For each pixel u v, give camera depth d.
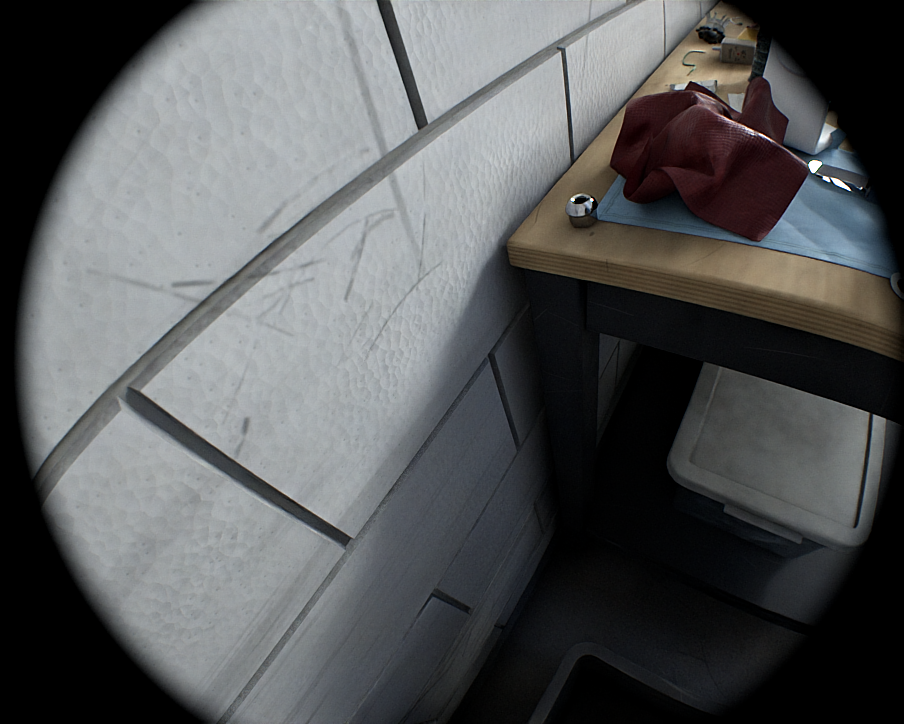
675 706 0.355
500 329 0.368
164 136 0.120
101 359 0.125
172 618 0.172
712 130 0.231
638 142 0.311
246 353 0.173
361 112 0.182
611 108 0.435
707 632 0.759
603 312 0.323
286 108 0.152
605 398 0.901
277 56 0.141
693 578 0.687
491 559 0.563
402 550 0.341
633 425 0.915
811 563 0.628
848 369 0.225
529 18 0.261
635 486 0.824
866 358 0.211
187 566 0.174
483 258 0.308
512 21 0.248
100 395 0.127
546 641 0.836
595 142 0.383
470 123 0.248
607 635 0.812
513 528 0.605
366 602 0.318
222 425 0.172
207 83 0.125
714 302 0.239
